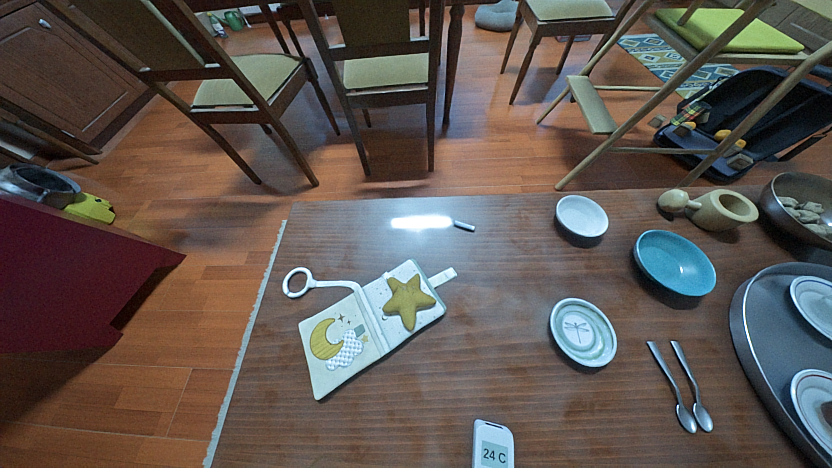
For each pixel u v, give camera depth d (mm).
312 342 330
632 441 266
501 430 268
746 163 912
